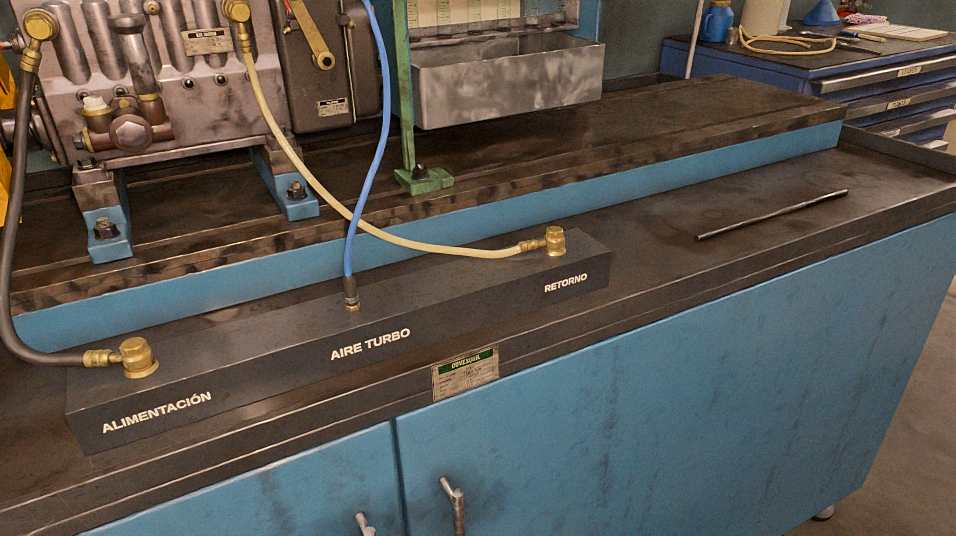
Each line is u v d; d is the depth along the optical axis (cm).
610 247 84.9
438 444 65.0
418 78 82.6
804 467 115.5
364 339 62.3
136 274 67.1
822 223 90.0
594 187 93.0
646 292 69.8
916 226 94.1
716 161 103.4
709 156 102.0
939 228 97.8
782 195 98.8
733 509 108.7
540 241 72.4
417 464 64.8
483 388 64.5
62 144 67.5
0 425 57.3
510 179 85.7
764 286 81.2
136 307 68.7
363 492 62.9
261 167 84.7
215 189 84.5
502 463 71.6
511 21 95.9
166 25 67.3
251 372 57.8
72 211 79.1
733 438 96.5
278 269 74.7
